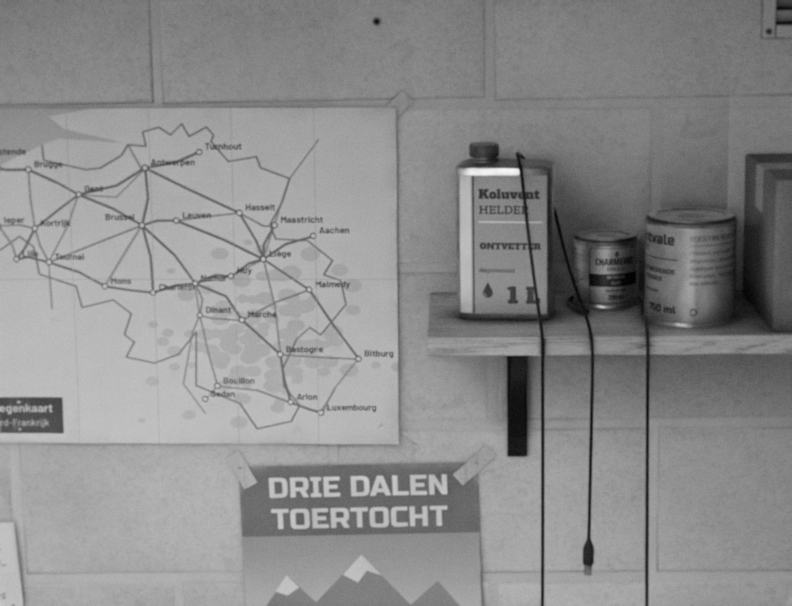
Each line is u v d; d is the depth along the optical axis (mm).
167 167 2442
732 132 2413
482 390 2494
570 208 2439
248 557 2549
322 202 2445
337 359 2487
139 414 2511
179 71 2419
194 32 2408
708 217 2271
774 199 2207
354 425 2504
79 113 2431
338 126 2424
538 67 2402
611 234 2383
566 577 2544
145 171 2444
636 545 2530
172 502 2539
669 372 2480
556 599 2550
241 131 2429
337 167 2436
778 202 2199
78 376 2504
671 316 2264
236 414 2506
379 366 2487
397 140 2429
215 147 2435
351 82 2415
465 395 2496
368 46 2405
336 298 2469
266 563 2549
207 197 2448
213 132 2431
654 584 2541
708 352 2225
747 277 2387
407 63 2408
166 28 2408
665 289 2262
